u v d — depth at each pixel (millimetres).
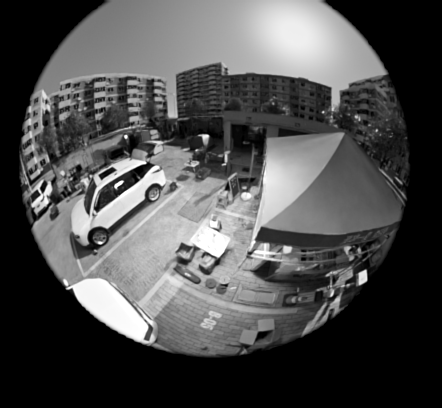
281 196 819
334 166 770
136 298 691
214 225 2433
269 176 1182
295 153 1503
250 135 12154
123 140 9418
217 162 6894
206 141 9167
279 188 928
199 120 14260
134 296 718
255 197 3912
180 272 1594
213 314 716
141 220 2898
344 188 605
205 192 4367
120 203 2415
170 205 3668
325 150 1063
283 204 726
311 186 730
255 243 770
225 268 1776
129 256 1679
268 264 1706
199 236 2096
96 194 1813
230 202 3825
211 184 4853
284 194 824
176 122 13787
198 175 5219
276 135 6440
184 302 947
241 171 5816
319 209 586
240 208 3536
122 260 1487
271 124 6045
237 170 5927
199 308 846
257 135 11289
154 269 1572
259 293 1072
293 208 664
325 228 458
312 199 660
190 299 1037
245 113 6736
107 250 1536
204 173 5451
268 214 703
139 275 1297
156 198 3832
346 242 330
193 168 6242
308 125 5196
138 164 3227
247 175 5435
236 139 9269
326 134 1372
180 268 1685
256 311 669
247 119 6844
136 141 8084
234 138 9298
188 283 1402
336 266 530
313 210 600
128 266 1405
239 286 1312
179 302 927
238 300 1001
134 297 693
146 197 3439
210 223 2427
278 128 6207
